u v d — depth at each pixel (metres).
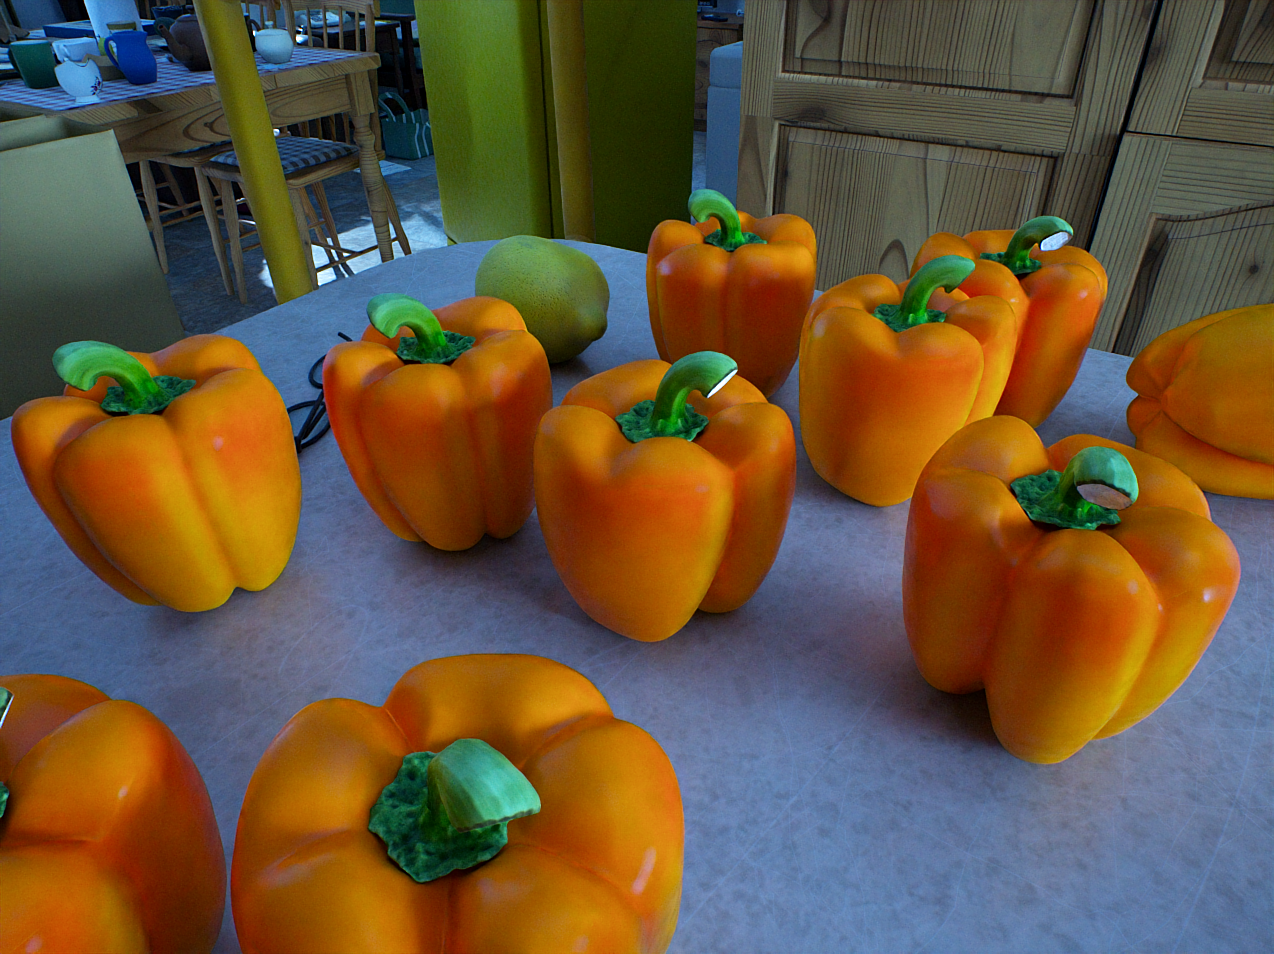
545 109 2.261
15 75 2.111
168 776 0.169
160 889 0.172
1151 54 1.114
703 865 0.232
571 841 0.151
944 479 0.235
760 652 0.297
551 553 0.280
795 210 1.499
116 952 0.154
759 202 1.529
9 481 0.394
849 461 0.337
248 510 0.290
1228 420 0.328
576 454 0.250
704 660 0.295
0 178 0.706
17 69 2.012
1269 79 1.070
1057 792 0.249
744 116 1.465
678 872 0.159
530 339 0.318
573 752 0.161
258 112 1.611
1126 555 0.202
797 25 1.343
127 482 0.261
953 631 0.238
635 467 0.243
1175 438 0.356
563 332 0.449
